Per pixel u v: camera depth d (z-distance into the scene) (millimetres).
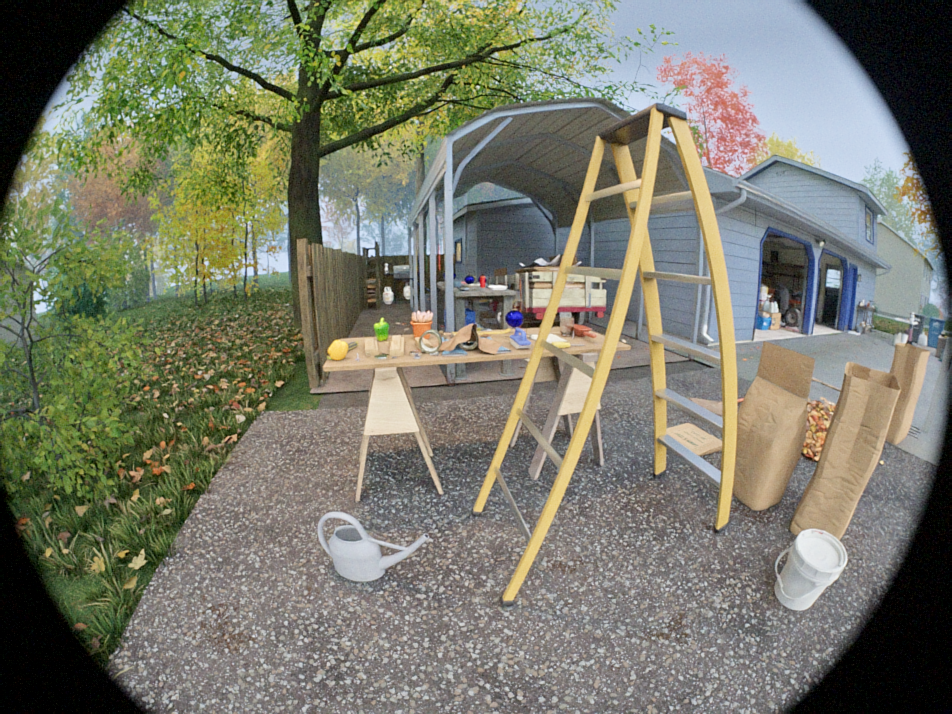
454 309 3401
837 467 893
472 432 2419
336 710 595
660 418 1598
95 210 13401
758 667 536
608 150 4030
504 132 3664
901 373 1339
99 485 1126
